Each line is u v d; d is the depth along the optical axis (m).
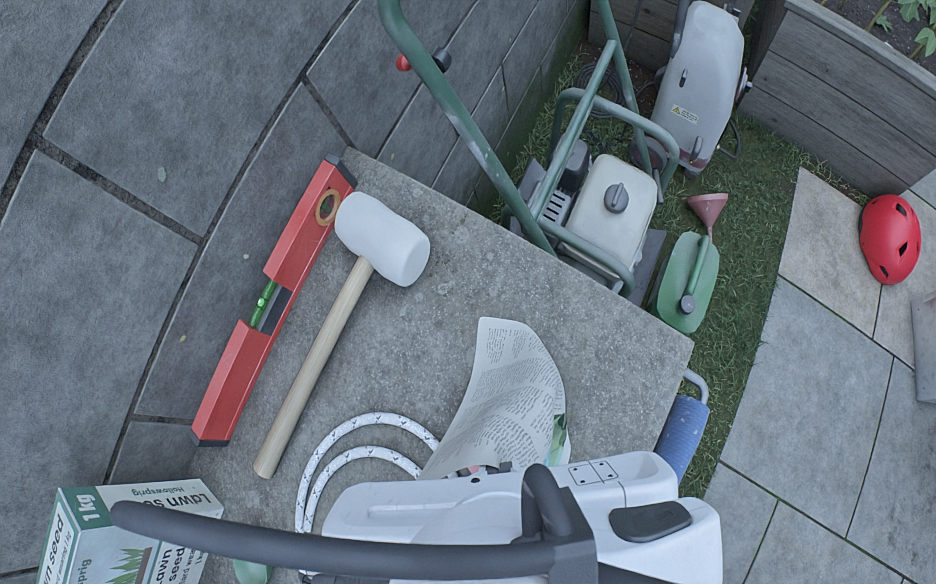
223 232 0.449
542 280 0.472
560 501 0.093
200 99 0.351
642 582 0.074
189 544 0.071
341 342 0.510
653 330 0.428
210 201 0.414
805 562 0.836
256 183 0.468
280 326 0.533
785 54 0.917
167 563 0.400
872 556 0.773
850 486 0.849
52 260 0.264
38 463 0.291
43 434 0.292
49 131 0.228
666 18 1.121
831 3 0.834
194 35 0.314
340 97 0.537
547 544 0.085
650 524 0.117
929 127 0.701
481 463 0.269
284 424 0.467
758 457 0.958
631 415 0.411
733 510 0.940
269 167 0.476
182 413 0.481
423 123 0.759
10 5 0.166
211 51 0.338
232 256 0.477
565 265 0.470
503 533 0.111
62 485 0.324
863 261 0.991
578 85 1.382
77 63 0.230
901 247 0.933
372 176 0.563
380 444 0.465
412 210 0.534
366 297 0.517
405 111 0.693
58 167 0.245
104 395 0.356
